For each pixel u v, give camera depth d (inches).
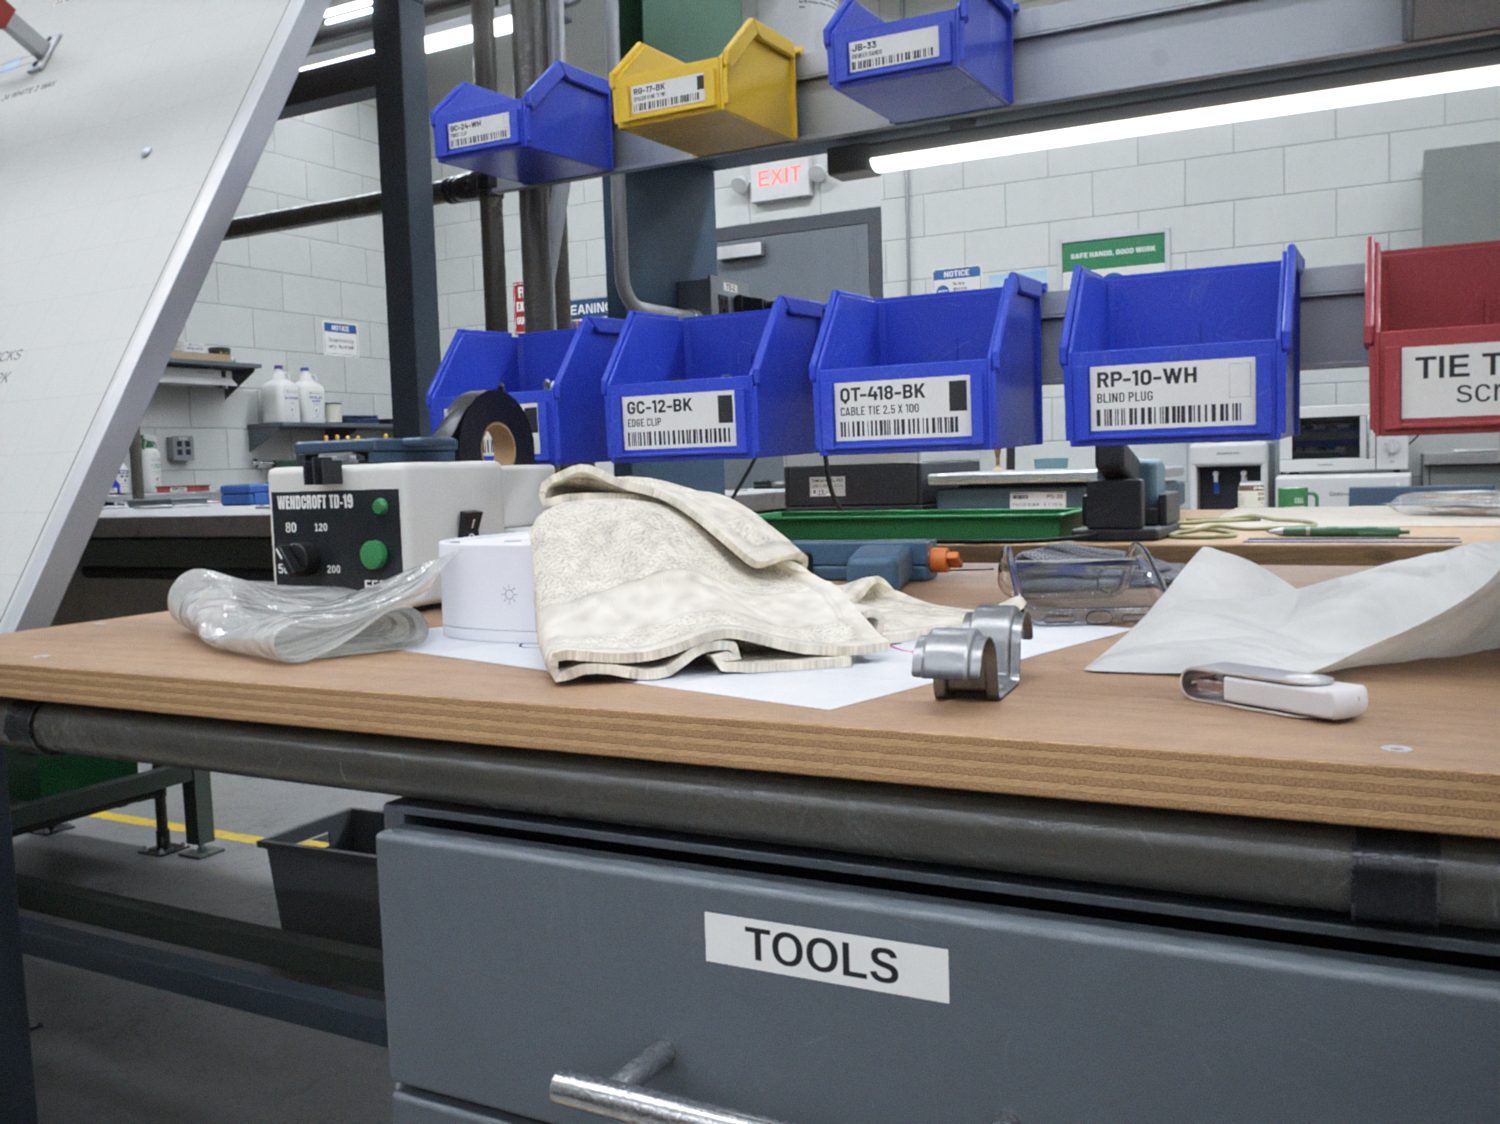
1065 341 31.82
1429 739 14.15
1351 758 13.42
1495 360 27.38
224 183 38.87
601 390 38.38
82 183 42.94
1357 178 202.74
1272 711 15.76
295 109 55.29
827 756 16.15
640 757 17.50
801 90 40.16
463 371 42.83
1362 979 13.47
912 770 15.61
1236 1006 14.10
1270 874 13.97
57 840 131.05
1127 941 14.67
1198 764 14.00
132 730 23.08
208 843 128.42
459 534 31.90
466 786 19.36
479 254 286.84
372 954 71.94
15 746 24.89
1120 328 35.73
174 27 45.28
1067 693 17.67
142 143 42.31
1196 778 14.02
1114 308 35.73
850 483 75.05
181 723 22.60
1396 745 13.90
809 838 16.74
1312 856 13.78
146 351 36.49
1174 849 14.45
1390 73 52.64
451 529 31.75
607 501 24.26
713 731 16.91
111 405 35.76
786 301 37.42
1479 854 13.11
